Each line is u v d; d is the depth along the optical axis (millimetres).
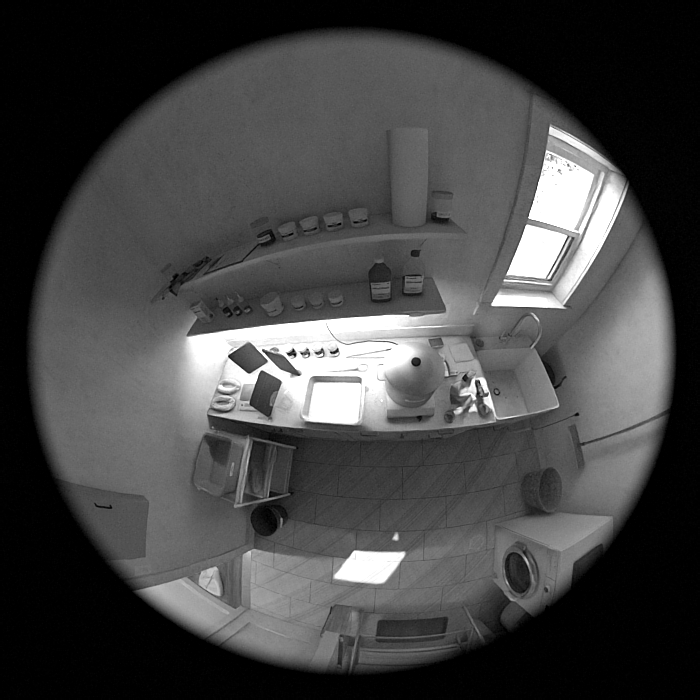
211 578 774
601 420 564
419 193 384
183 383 929
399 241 675
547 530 509
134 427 551
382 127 326
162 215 484
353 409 957
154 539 388
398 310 710
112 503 256
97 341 397
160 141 217
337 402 995
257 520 1168
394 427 871
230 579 846
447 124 280
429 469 1402
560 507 683
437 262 735
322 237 507
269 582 879
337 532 1193
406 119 294
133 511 338
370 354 1146
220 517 935
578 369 842
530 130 181
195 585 683
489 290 796
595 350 675
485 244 616
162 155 268
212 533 798
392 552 1023
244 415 1033
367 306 751
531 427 1343
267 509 1332
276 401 1060
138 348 633
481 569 725
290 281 876
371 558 1014
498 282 744
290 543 1148
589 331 724
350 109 281
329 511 1317
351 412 949
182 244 637
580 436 731
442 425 828
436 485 1306
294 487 1478
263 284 890
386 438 1395
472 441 1450
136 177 285
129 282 548
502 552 694
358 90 225
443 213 438
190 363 999
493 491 1133
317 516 1297
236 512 1111
